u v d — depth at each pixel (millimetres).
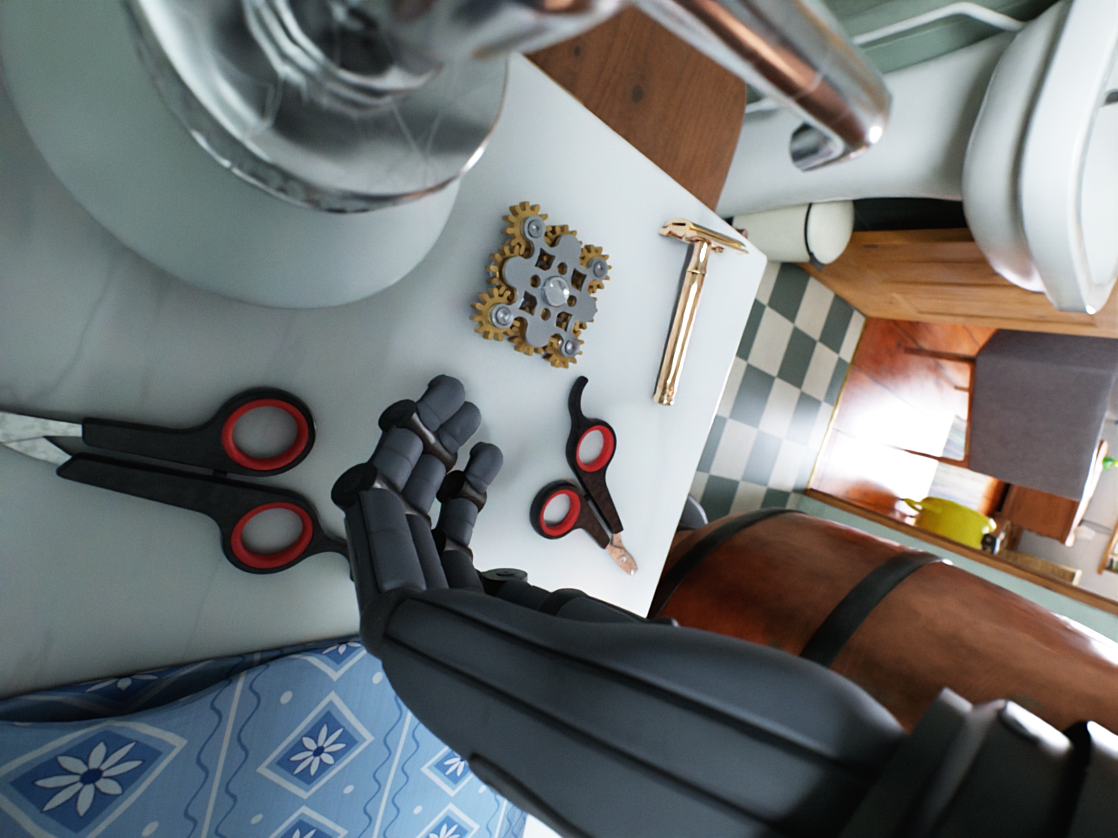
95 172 74
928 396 2799
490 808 261
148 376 147
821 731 55
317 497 184
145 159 72
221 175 73
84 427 137
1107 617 1431
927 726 54
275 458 169
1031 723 55
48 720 149
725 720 57
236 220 79
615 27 597
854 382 2208
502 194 200
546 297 201
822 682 62
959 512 2691
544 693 69
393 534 110
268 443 170
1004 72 701
